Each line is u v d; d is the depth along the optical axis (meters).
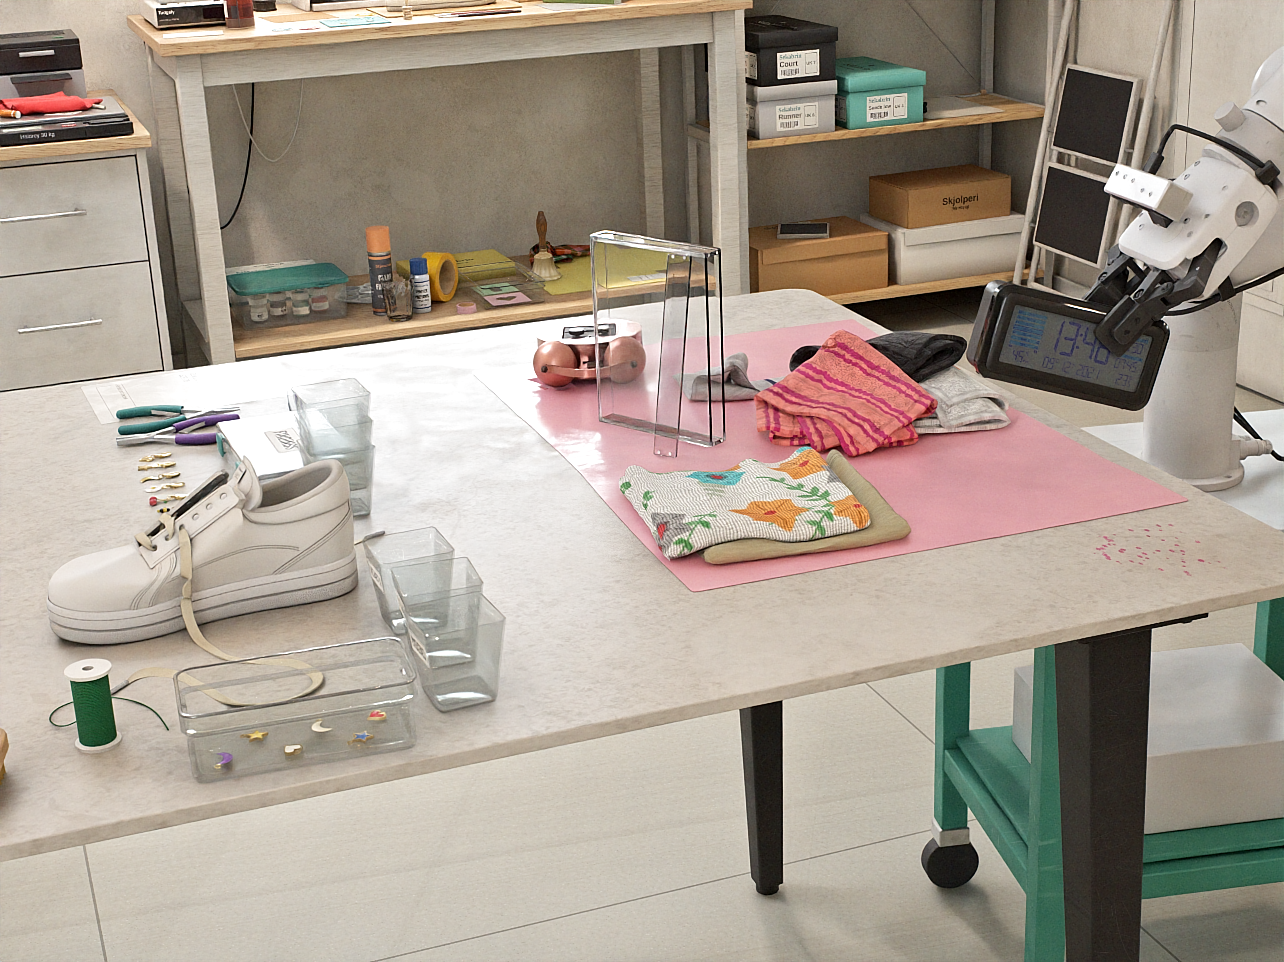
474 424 1.900
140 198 3.870
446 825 2.670
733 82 4.297
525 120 4.781
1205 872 2.114
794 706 2.970
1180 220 1.513
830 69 4.618
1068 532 1.571
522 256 4.805
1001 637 1.386
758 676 1.342
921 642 1.384
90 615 1.422
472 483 1.739
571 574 1.529
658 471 1.747
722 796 2.716
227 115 4.525
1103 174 4.770
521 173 4.819
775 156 5.047
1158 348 1.535
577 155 4.856
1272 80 1.517
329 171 4.649
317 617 1.469
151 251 3.876
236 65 3.920
